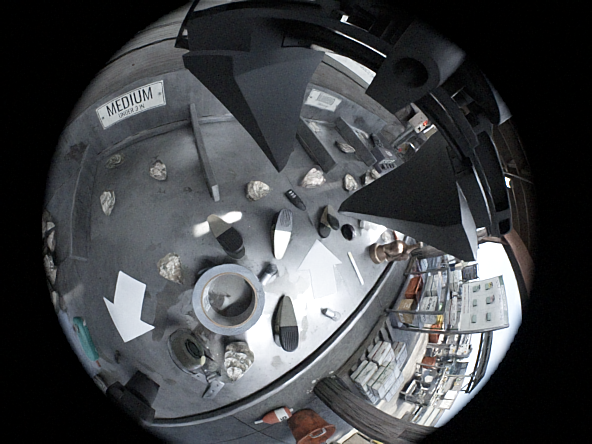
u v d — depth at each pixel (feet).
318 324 0.847
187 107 0.803
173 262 0.579
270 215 0.966
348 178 1.404
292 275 0.892
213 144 1.010
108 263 0.403
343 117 1.956
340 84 1.352
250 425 1.550
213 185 0.682
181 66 0.458
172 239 0.655
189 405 0.293
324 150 1.265
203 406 0.333
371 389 2.381
